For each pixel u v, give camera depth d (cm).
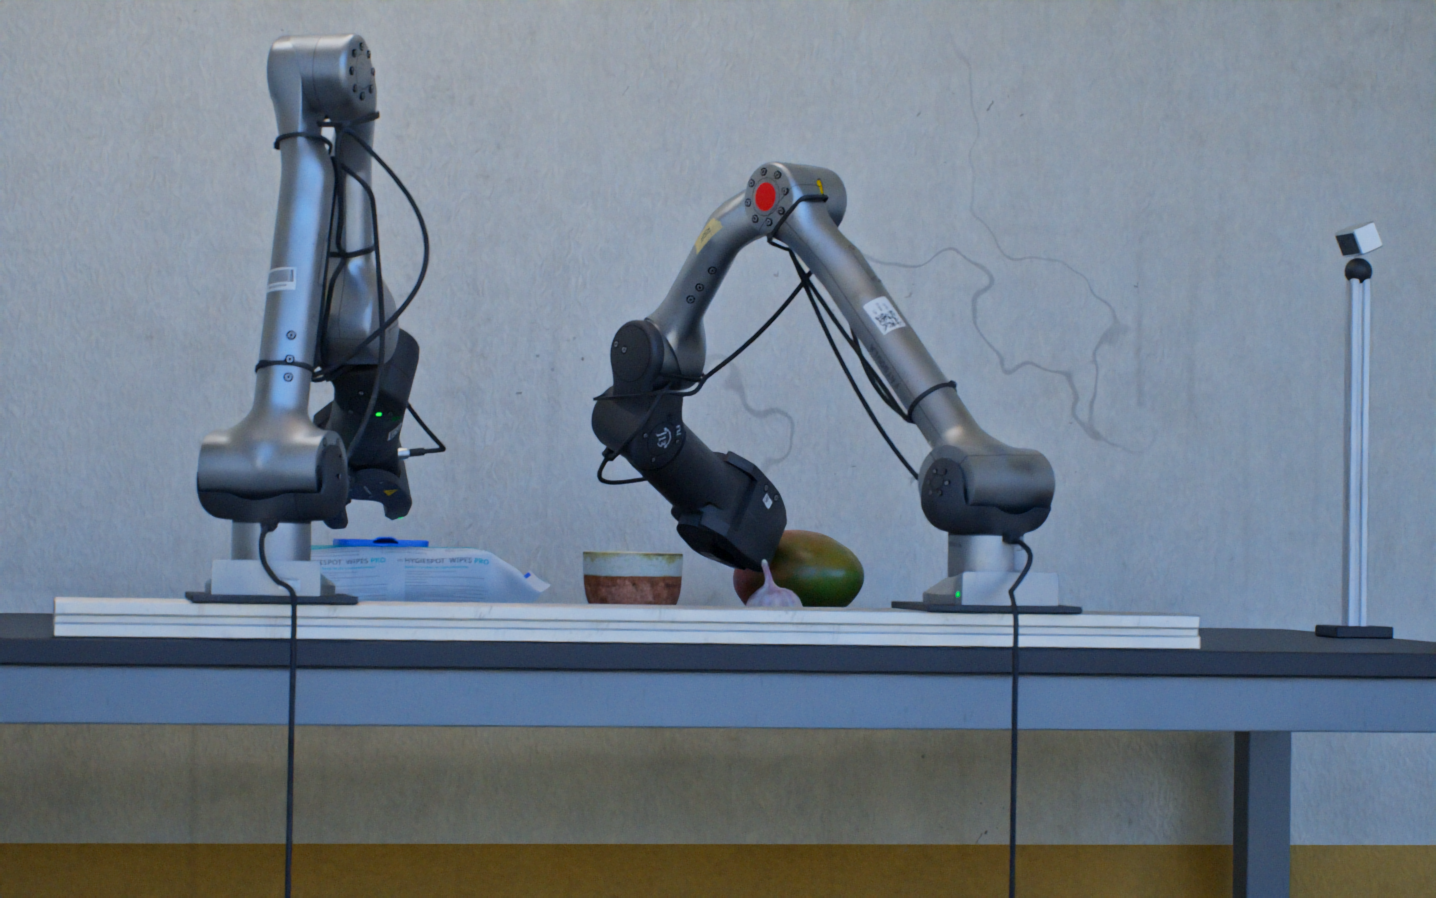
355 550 321.9
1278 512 384.4
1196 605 382.4
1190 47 384.2
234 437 286.7
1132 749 380.6
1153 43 383.5
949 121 379.0
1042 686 294.1
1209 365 383.5
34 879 359.2
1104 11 382.6
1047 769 378.8
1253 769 371.8
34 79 361.6
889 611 292.0
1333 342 386.2
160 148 363.7
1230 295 384.2
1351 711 299.3
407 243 368.0
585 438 370.8
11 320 360.4
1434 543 387.6
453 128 369.3
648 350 325.3
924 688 292.1
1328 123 386.8
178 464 363.0
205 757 362.6
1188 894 381.3
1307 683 298.6
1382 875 385.3
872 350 306.9
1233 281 384.3
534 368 370.1
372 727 365.8
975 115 379.6
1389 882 385.5
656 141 373.2
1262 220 385.1
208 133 364.6
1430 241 388.6
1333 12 387.3
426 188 368.6
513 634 285.7
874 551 376.1
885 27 378.1
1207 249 383.9
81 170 362.2
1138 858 380.4
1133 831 380.4
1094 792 379.7
